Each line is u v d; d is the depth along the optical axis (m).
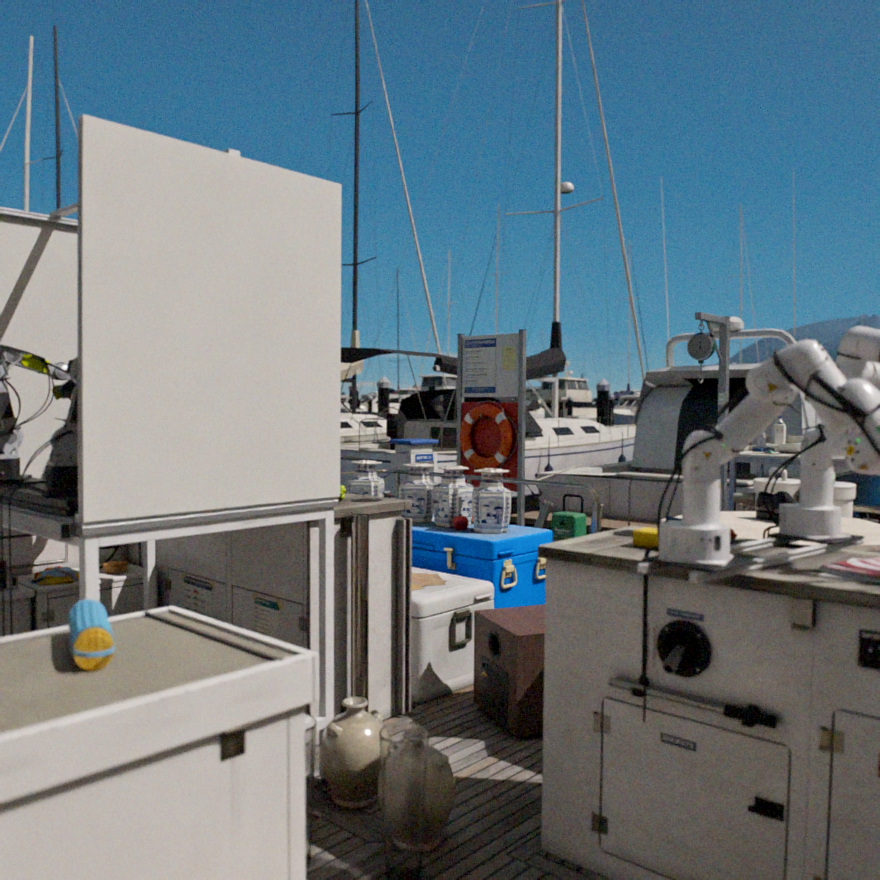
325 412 2.464
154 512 2.047
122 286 1.965
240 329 2.226
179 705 1.300
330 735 2.378
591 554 2.017
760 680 1.765
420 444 5.554
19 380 2.851
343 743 2.346
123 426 1.978
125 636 1.627
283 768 1.481
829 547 2.044
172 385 2.075
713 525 1.756
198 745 1.348
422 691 3.230
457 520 3.966
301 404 2.394
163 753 1.301
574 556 2.051
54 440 2.125
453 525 3.992
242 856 1.418
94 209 1.905
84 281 1.893
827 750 1.672
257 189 2.254
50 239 2.917
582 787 2.075
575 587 2.078
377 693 3.039
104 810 1.228
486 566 3.692
